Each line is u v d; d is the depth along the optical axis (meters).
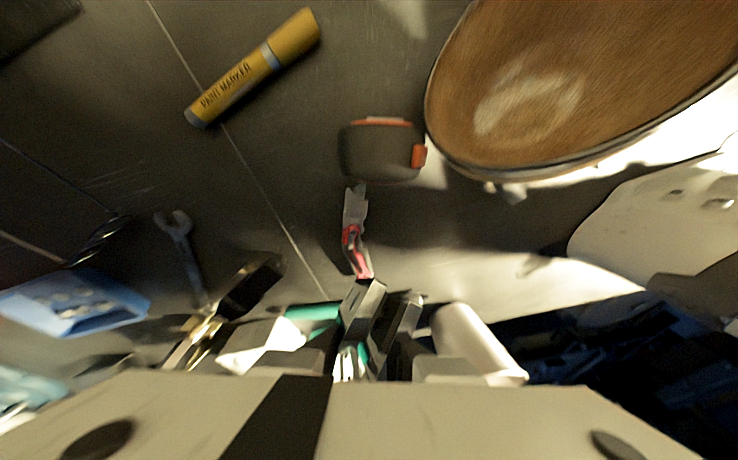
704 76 0.053
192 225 0.201
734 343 2.084
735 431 2.169
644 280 0.198
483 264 0.280
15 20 0.105
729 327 0.149
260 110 0.149
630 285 0.353
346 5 0.119
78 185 0.170
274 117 0.153
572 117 0.101
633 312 0.842
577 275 0.317
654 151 0.194
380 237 0.235
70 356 0.346
